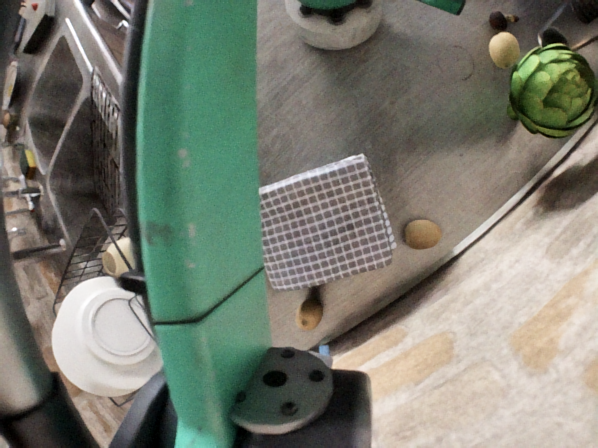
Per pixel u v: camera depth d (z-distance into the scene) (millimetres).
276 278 316
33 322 422
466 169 300
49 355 413
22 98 566
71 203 595
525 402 96
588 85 143
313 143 346
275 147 360
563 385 84
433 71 290
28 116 567
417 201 323
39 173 550
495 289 204
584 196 173
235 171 51
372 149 328
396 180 326
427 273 329
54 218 544
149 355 339
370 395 52
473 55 270
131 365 304
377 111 319
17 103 581
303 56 330
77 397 409
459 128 294
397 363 219
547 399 86
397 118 314
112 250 376
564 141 251
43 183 546
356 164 262
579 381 77
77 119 486
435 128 303
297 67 335
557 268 152
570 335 100
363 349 290
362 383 55
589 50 208
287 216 301
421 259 332
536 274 169
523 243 212
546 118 181
